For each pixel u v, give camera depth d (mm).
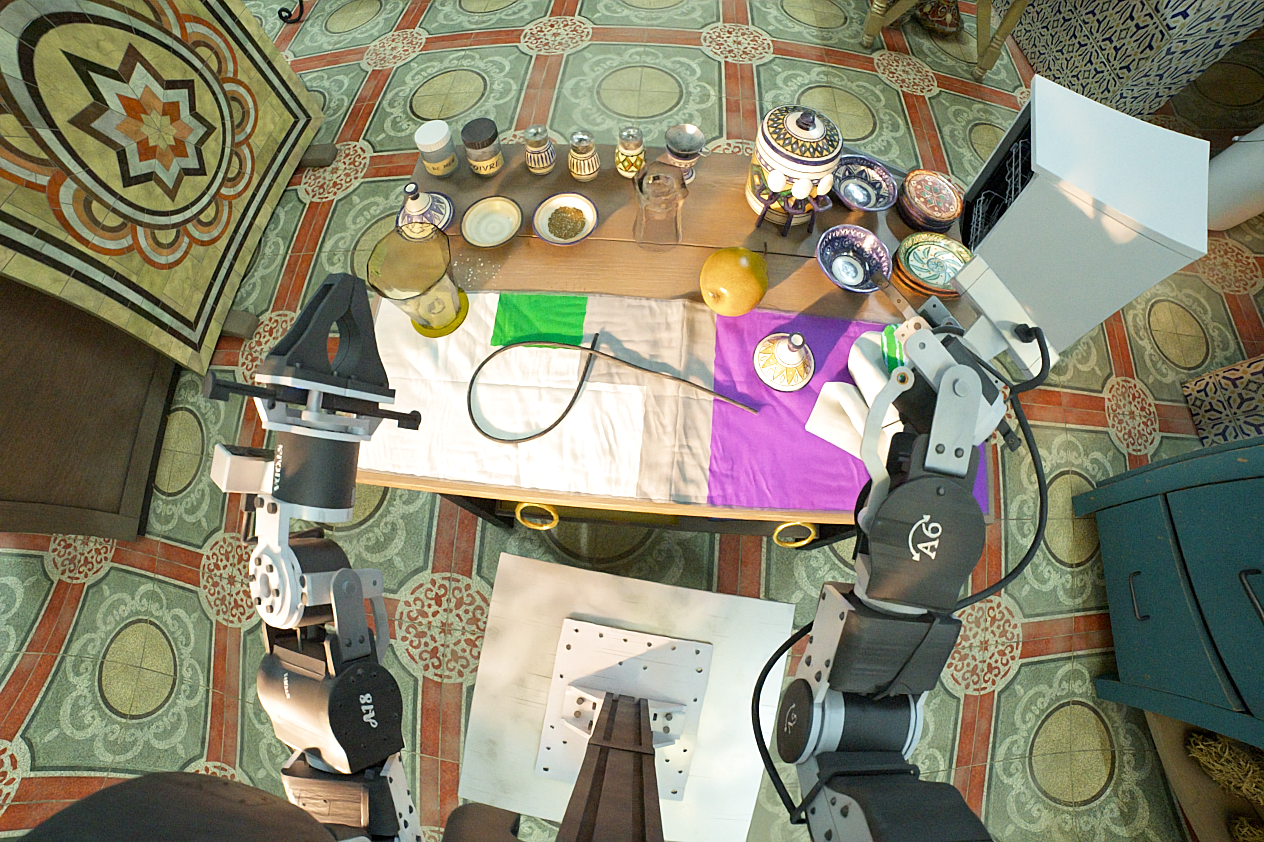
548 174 770
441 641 1264
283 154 1549
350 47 1890
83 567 1280
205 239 1315
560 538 1338
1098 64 1581
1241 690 859
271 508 294
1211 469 887
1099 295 1091
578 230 728
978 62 1762
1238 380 1279
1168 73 1474
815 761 299
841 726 305
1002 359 1471
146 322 1159
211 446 1398
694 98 1737
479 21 1898
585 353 689
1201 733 1010
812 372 675
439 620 1279
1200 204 887
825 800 266
